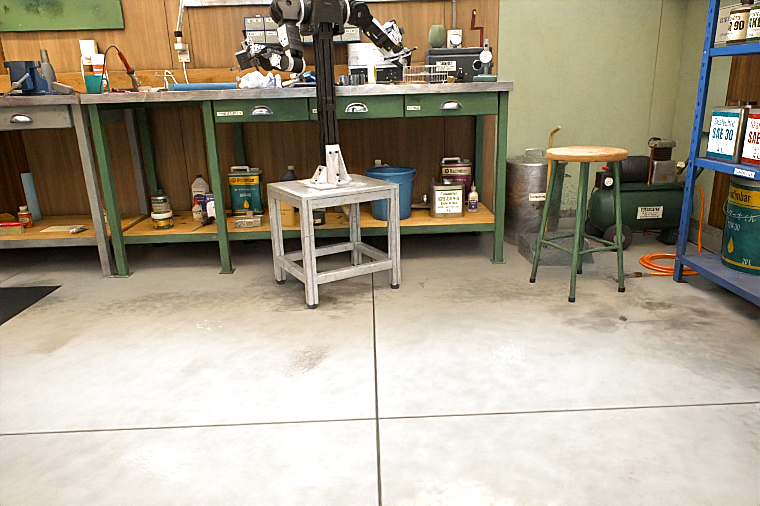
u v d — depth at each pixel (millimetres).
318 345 1945
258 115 2533
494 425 1457
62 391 1691
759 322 2020
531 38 3063
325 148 2309
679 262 2417
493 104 2550
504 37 3057
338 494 1226
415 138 3204
